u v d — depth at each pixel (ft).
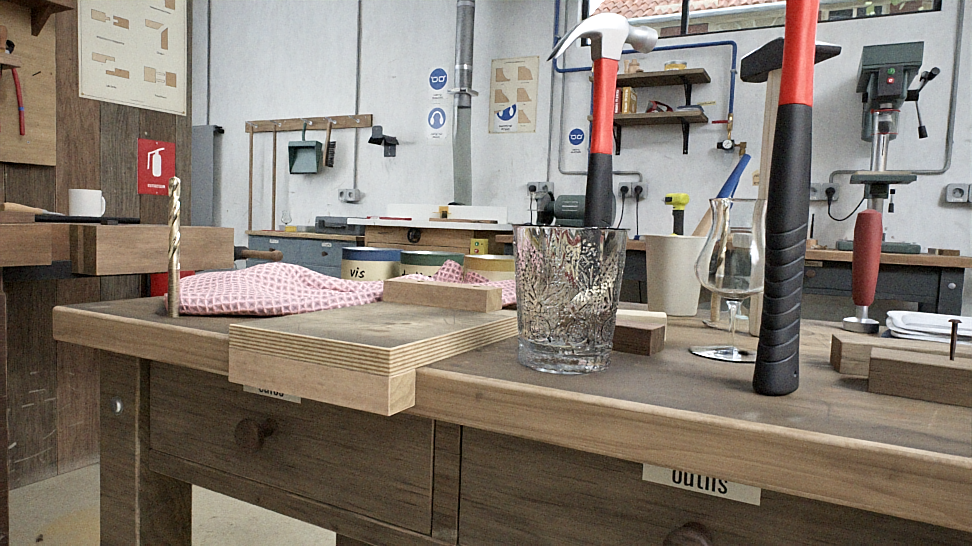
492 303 1.951
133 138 7.442
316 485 1.771
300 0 13.851
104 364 2.147
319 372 1.424
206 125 15.145
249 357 1.527
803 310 9.486
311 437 1.772
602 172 2.236
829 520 1.176
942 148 8.613
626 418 1.207
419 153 12.567
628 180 10.639
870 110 8.418
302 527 6.004
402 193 12.797
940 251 7.511
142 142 7.535
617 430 1.217
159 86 7.677
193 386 1.998
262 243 12.738
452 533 1.566
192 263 5.713
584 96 10.937
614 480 1.366
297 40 13.938
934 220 8.688
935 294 7.151
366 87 13.111
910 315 2.181
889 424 1.132
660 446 1.179
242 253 6.220
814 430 1.075
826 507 1.178
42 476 6.794
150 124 7.617
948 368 1.283
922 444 1.024
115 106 7.230
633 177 10.598
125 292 7.478
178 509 2.235
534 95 11.364
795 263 1.286
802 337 2.061
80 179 6.942
